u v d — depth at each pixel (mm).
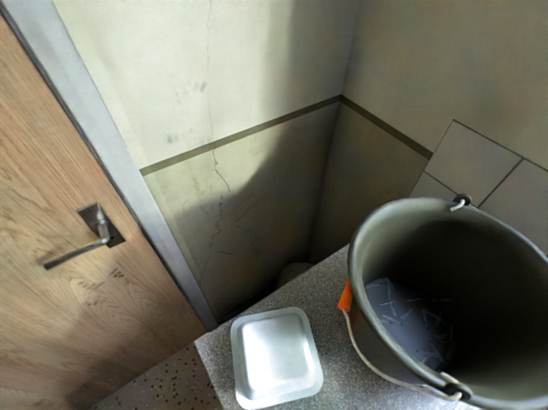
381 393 515
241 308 1446
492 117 498
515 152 492
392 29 582
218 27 486
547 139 447
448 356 553
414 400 509
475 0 448
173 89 513
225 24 489
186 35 466
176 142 590
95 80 435
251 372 464
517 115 467
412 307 610
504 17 427
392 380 368
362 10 620
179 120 560
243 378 479
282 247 1250
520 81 444
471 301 542
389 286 641
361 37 652
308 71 665
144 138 544
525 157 483
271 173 846
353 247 438
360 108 748
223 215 850
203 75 527
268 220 1022
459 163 581
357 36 660
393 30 581
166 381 1297
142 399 1253
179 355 1367
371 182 838
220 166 708
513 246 460
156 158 588
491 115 498
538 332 404
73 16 374
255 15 508
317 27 598
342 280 655
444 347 560
